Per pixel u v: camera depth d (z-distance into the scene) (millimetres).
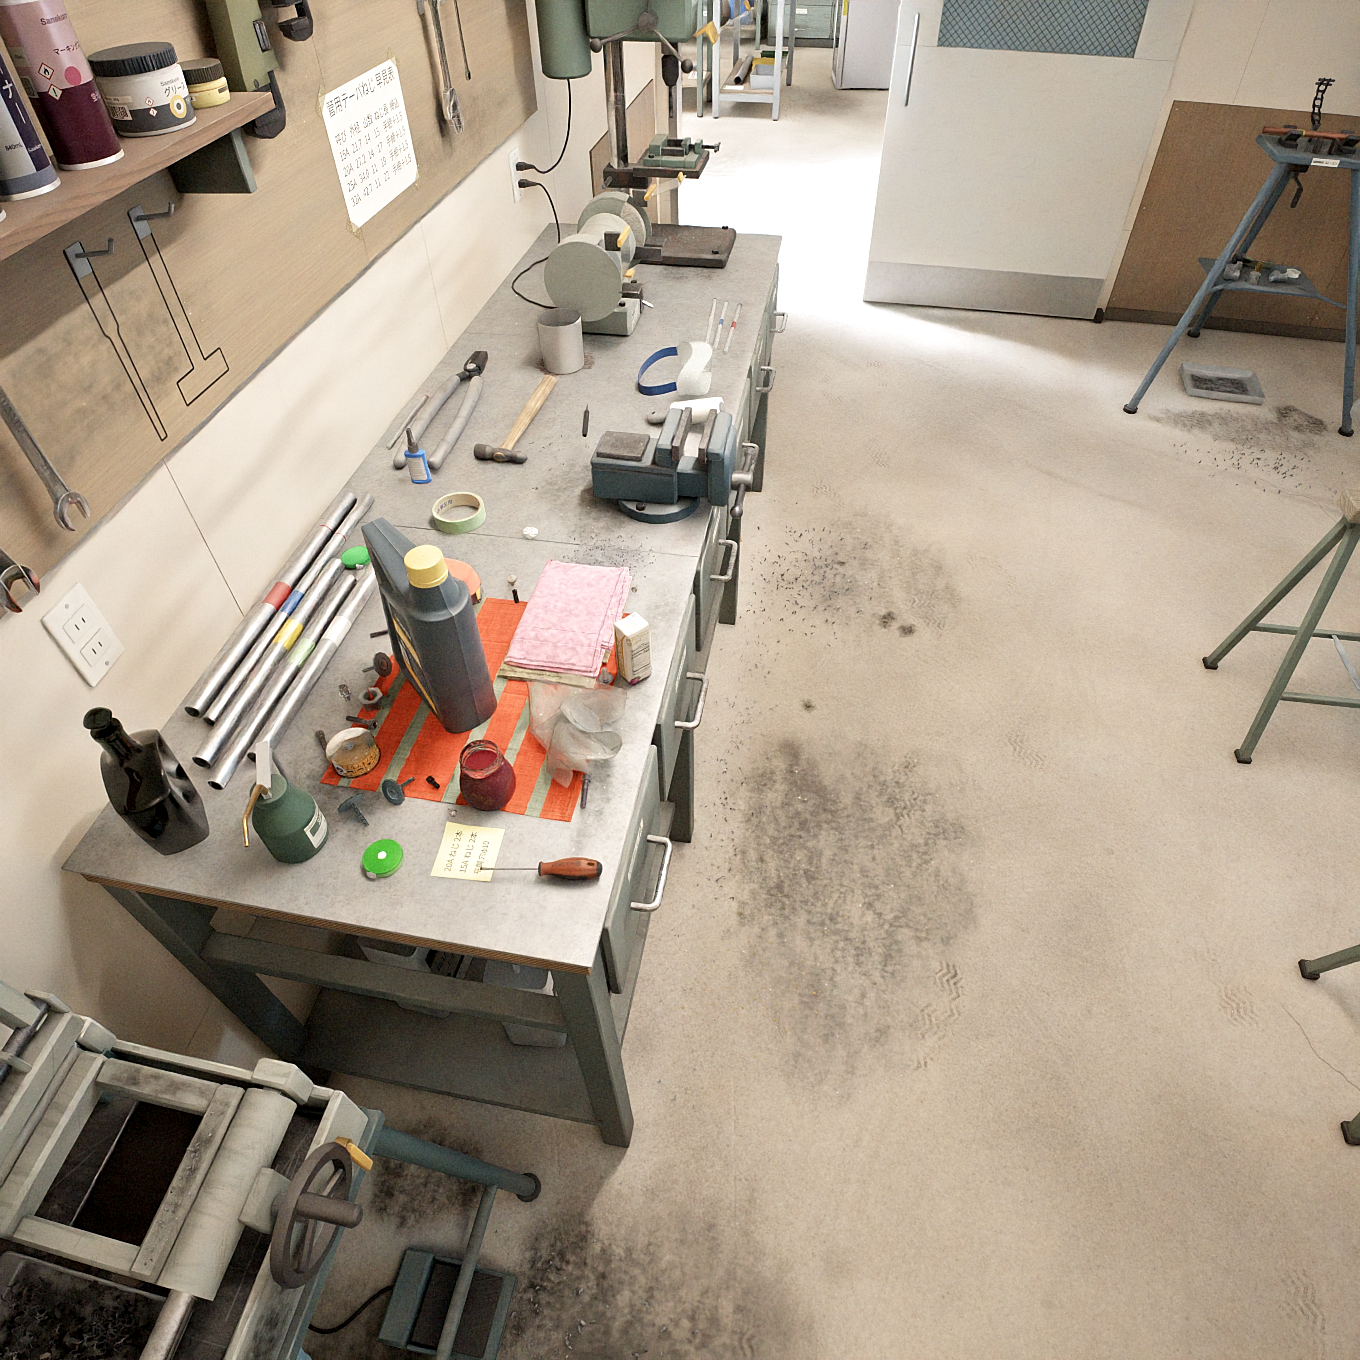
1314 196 3386
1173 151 3376
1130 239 3649
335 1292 1437
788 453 3170
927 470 3087
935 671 2416
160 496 1148
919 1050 1711
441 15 1668
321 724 1204
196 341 1144
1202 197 3475
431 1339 1342
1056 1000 1774
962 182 3582
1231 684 2368
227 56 1064
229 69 1073
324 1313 1416
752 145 5769
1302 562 1996
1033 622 2546
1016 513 2910
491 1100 1503
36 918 1022
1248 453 3157
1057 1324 1392
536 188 2373
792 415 3352
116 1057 947
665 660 1280
